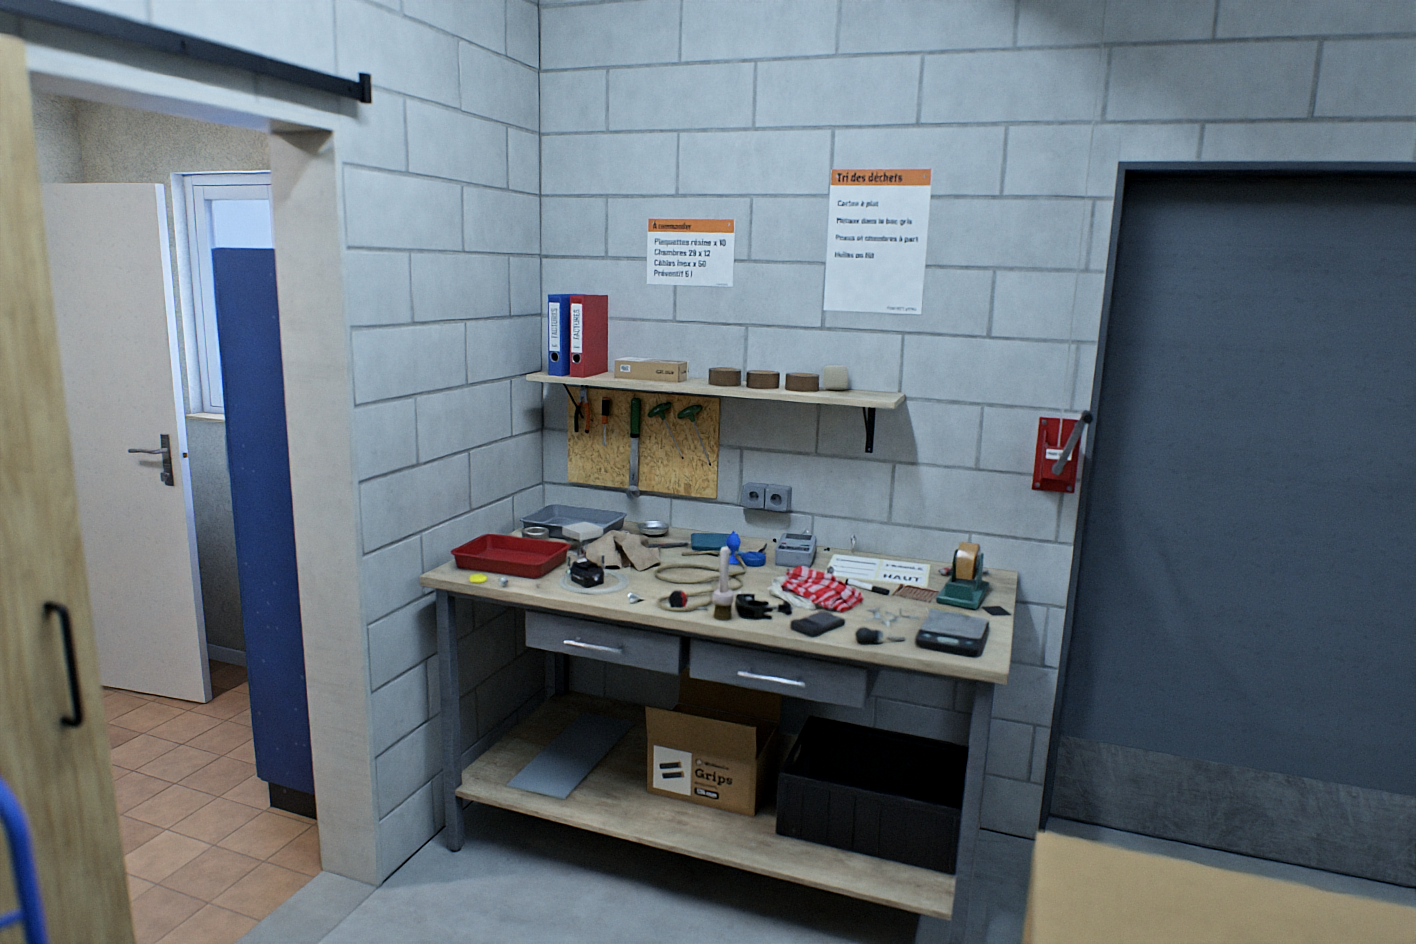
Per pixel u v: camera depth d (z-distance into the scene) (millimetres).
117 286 3321
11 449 1479
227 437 2724
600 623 2430
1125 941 1303
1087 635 2888
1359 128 2265
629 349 3068
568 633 2470
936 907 2271
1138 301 2654
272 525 2726
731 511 3055
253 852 2737
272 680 2854
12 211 1442
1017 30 2487
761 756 2635
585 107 2955
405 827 2704
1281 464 2608
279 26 1976
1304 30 2264
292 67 1972
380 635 2511
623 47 2873
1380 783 2677
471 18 2616
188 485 3459
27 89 1443
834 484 2916
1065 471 2526
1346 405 2523
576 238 3055
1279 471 2613
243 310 2605
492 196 2808
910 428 2799
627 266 3013
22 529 1509
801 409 2905
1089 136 2477
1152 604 2803
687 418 3027
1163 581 2779
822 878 2371
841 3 2630
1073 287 2565
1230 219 2533
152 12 1692
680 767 2679
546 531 2891
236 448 2716
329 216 2210
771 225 2823
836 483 2913
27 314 1482
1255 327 2564
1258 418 2605
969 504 2782
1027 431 2683
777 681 2236
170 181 3608
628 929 2472
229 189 3592
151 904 2496
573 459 3205
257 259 2552
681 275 2952
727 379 2805
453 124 2589
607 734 3075
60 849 1623
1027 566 2759
